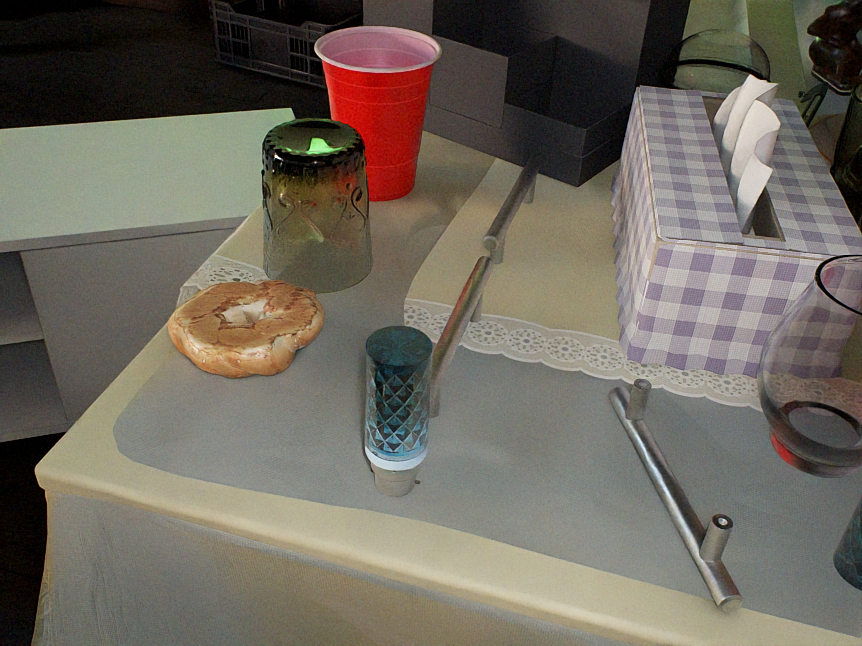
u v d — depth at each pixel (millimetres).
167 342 557
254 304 549
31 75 2811
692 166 589
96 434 488
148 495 455
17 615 1229
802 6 1217
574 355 564
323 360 546
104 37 3126
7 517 1367
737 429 513
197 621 492
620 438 502
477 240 674
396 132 675
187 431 490
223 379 526
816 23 946
